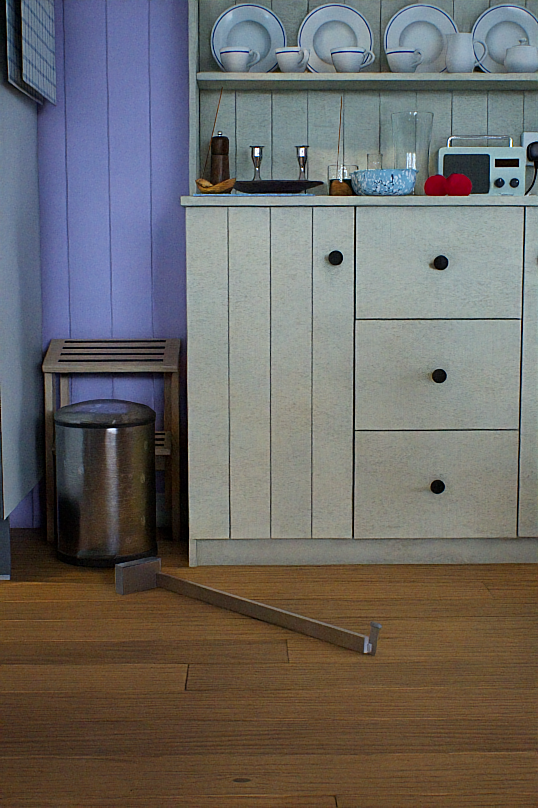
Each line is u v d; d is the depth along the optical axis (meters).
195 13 2.956
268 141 3.176
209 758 1.799
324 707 2.000
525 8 3.132
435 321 2.819
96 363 3.101
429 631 2.399
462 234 2.795
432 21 3.136
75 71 3.170
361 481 2.861
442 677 2.139
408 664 2.207
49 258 3.228
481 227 2.794
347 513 2.870
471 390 2.840
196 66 3.001
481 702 2.021
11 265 2.825
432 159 3.190
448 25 3.131
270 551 2.910
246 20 3.130
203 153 3.176
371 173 2.749
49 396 3.132
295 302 2.807
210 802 1.654
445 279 2.807
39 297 3.209
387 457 2.855
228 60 3.000
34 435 3.124
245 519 2.867
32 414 3.096
